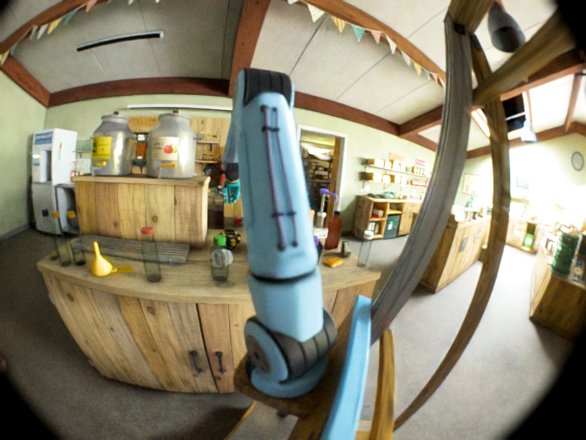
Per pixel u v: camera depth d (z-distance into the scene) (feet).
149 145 2.344
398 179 12.592
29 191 4.384
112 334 1.365
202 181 2.555
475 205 14.129
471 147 13.745
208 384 1.911
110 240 2.086
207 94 8.560
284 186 0.790
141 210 2.354
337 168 12.395
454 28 0.576
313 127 10.727
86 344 1.197
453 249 5.258
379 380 0.648
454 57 0.647
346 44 6.063
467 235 5.727
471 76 0.619
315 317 0.720
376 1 3.641
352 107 11.112
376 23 4.424
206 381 1.889
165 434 0.859
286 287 0.682
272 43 6.332
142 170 8.270
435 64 5.642
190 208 2.589
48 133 4.304
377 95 9.435
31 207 4.606
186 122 2.616
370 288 2.411
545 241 3.052
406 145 13.449
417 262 0.909
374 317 1.016
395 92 8.782
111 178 2.096
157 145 2.296
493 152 0.683
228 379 1.991
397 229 12.381
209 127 9.033
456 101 0.708
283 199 0.774
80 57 3.943
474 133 10.792
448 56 0.699
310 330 0.693
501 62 3.228
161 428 0.949
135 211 2.324
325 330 0.744
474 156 13.983
